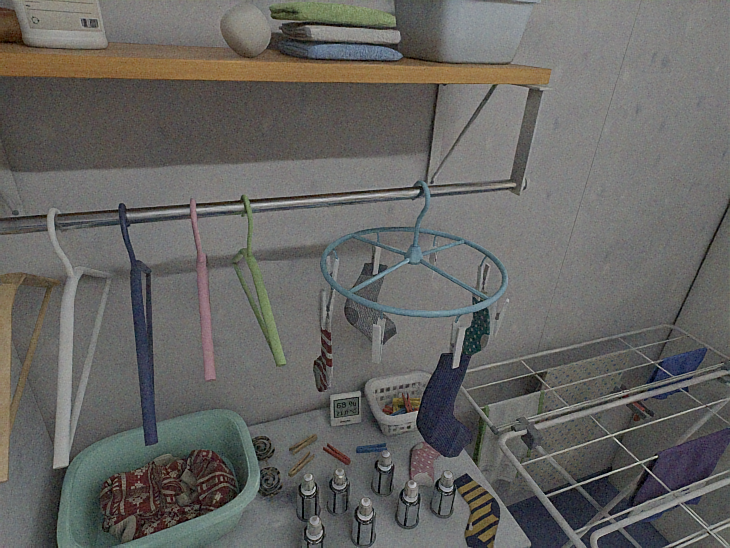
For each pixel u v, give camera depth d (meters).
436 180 1.019
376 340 0.655
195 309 0.955
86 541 0.837
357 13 0.608
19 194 0.745
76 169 0.758
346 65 0.583
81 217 0.533
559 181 1.176
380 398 1.259
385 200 0.675
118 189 0.795
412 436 1.148
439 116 0.949
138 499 0.890
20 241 0.776
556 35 0.979
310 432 1.142
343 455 1.075
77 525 0.825
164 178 0.814
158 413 1.040
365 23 0.622
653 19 1.054
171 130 0.783
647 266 1.494
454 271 1.183
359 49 0.627
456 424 0.737
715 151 1.353
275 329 0.582
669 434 1.797
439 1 0.653
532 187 1.151
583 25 0.993
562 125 1.096
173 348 0.978
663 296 1.612
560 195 1.200
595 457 2.005
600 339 1.520
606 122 1.144
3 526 0.698
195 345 0.994
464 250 1.162
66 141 0.735
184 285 0.921
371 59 0.648
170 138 0.789
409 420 1.092
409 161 0.984
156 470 0.938
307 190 0.927
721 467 1.634
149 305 0.706
